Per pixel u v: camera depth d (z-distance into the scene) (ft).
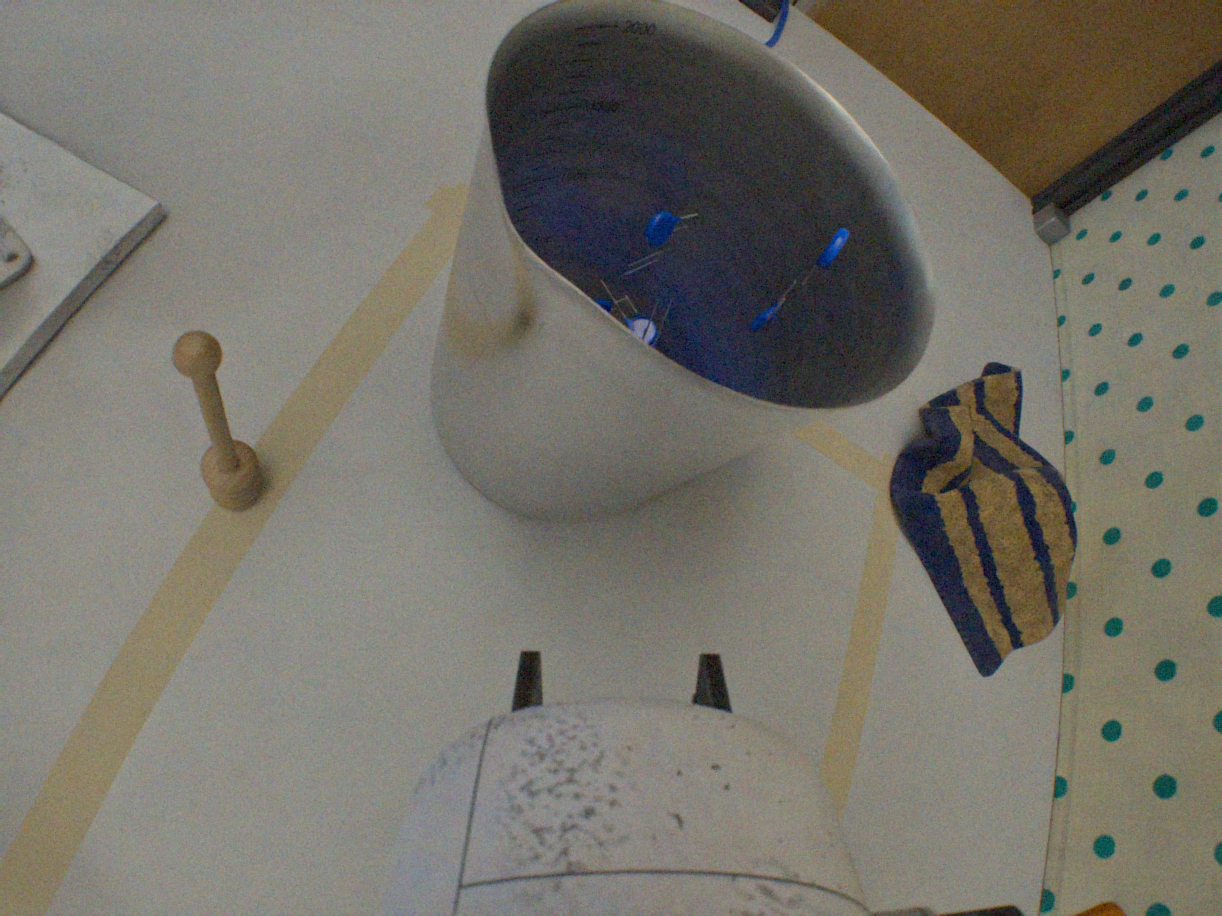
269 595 0.765
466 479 0.924
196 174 0.902
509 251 0.495
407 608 0.831
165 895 0.605
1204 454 1.239
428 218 1.048
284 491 0.814
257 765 0.695
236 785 0.678
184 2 0.993
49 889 0.555
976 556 1.241
